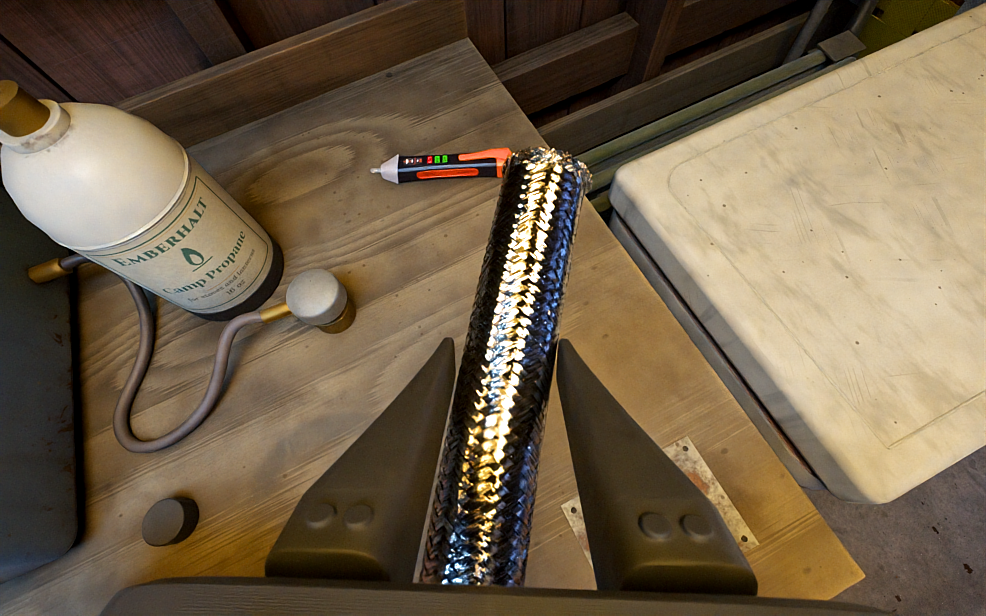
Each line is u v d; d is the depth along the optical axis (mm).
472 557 108
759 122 445
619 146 646
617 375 336
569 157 139
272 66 438
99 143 240
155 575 303
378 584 53
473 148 439
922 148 418
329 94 486
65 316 370
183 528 302
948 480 984
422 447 88
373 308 375
